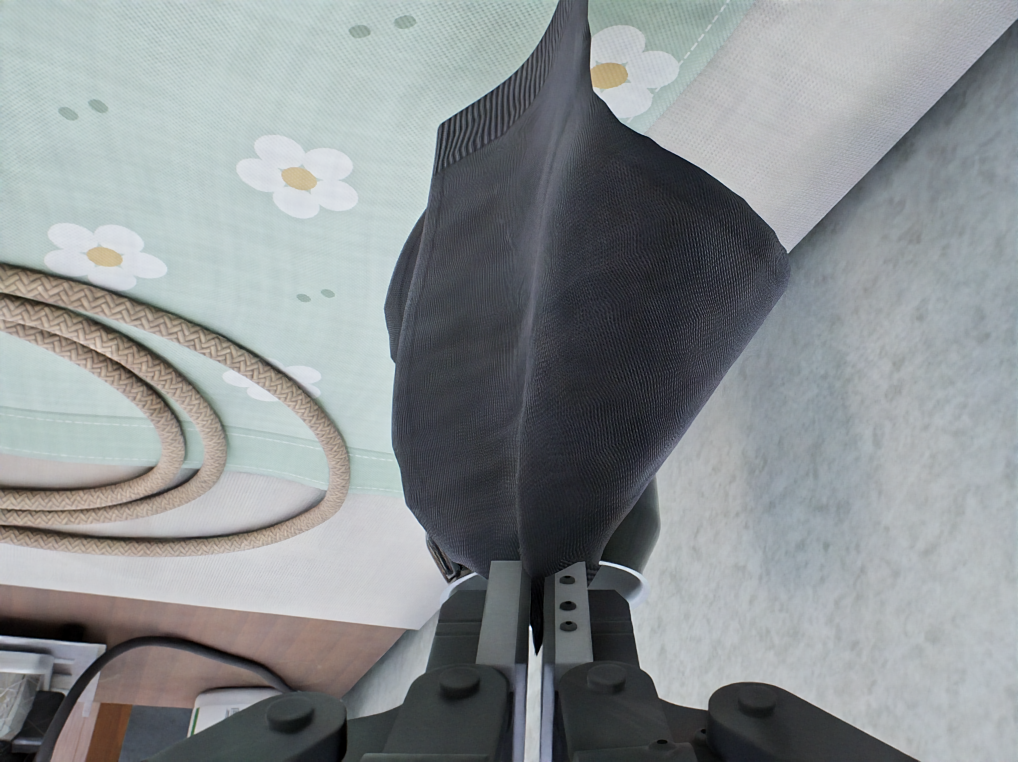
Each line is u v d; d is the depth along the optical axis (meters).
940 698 0.242
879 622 0.268
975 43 0.265
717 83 0.265
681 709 0.124
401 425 0.200
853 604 0.280
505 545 0.165
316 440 0.409
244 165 0.277
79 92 0.251
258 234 0.301
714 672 0.335
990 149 0.275
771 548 0.323
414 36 0.244
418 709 0.111
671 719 0.122
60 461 0.413
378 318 0.341
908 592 0.261
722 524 0.354
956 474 0.256
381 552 0.517
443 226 0.231
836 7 0.248
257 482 0.441
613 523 0.160
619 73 0.258
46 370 0.353
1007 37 0.280
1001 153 0.270
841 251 0.328
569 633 0.134
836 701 0.276
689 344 0.160
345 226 0.301
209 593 0.547
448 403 0.197
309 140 0.270
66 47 0.240
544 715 0.127
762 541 0.329
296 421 0.396
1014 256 0.256
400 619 0.609
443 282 0.219
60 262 0.305
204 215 0.292
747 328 0.174
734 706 0.117
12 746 0.582
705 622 0.348
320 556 0.515
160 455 0.410
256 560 0.514
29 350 0.343
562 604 0.141
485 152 0.236
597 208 0.161
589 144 0.165
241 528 0.480
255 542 0.475
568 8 0.211
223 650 0.664
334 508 0.439
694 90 0.267
